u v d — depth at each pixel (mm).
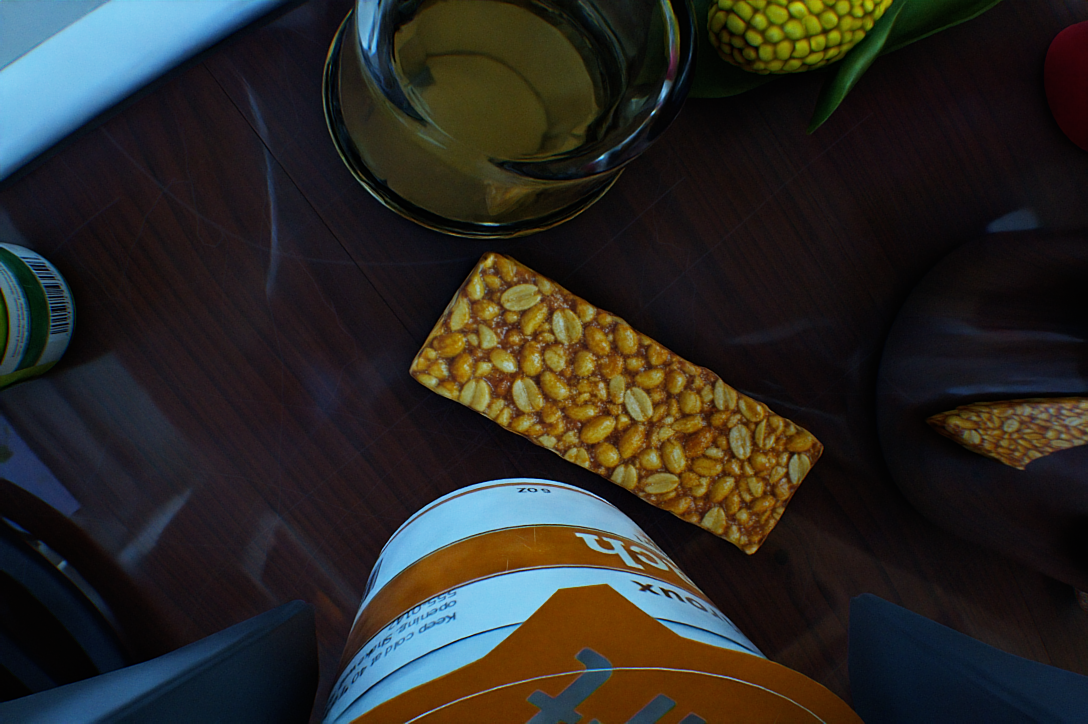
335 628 226
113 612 211
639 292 229
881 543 263
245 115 198
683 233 229
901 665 76
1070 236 203
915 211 245
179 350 204
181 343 204
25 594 204
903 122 239
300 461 216
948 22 202
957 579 274
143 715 60
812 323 243
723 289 235
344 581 224
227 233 202
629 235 226
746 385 242
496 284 206
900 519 263
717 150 227
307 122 202
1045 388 178
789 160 233
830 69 204
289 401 213
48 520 203
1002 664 63
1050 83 244
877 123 237
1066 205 259
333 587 224
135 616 212
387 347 216
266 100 199
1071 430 169
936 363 218
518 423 213
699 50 211
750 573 253
